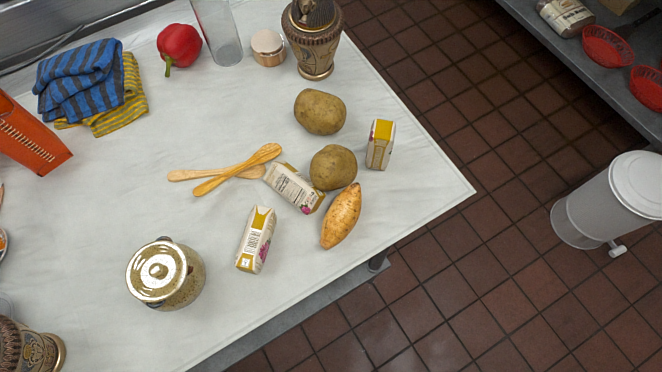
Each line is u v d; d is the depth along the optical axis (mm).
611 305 1451
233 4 855
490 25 2024
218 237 638
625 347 1392
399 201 660
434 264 1520
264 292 601
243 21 832
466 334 1415
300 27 644
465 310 1449
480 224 1585
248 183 677
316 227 643
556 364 1372
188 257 551
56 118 720
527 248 1542
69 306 596
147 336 577
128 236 640
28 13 756
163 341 574
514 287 1481
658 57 1647
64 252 630
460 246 1548
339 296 1231
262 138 714
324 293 1235
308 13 625
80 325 584
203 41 810
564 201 1524
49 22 789
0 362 446
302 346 1404
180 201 664
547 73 1894
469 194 664
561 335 1411
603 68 1626
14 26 761
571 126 1770
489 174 1676
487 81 1878
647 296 1463
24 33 781
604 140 1738
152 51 801
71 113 706
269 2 854
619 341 1400
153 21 837
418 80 1884
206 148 706
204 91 758
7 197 671
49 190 675
